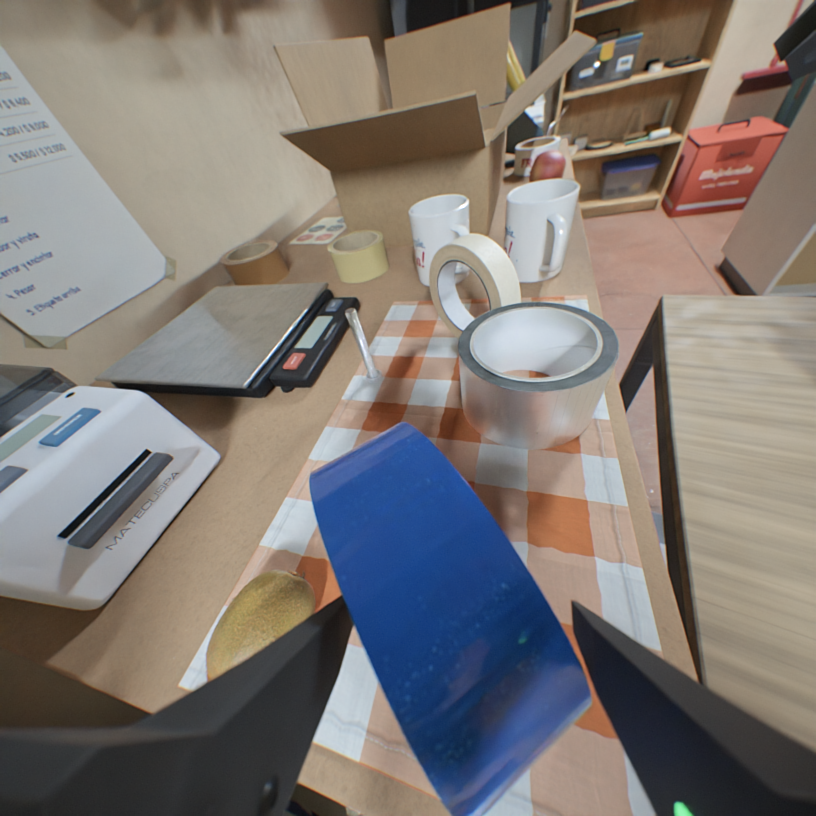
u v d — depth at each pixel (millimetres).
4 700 398
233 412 351
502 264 277
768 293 1432
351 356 387
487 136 652
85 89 426
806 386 336
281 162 746
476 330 258
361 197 558
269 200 717
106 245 449
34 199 386
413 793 148
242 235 654
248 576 223
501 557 89
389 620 82
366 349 313
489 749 82
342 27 951
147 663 201
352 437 293
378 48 1169
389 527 94
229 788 58
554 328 268
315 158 490
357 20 1026
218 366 359
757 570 240
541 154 611
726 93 2171
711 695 63
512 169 813
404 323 415
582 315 247
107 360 458
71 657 211
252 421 335
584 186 2662
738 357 375
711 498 277
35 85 385
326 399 340
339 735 162
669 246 2039
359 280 522
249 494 272
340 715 167
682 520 270
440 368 340
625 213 2479
